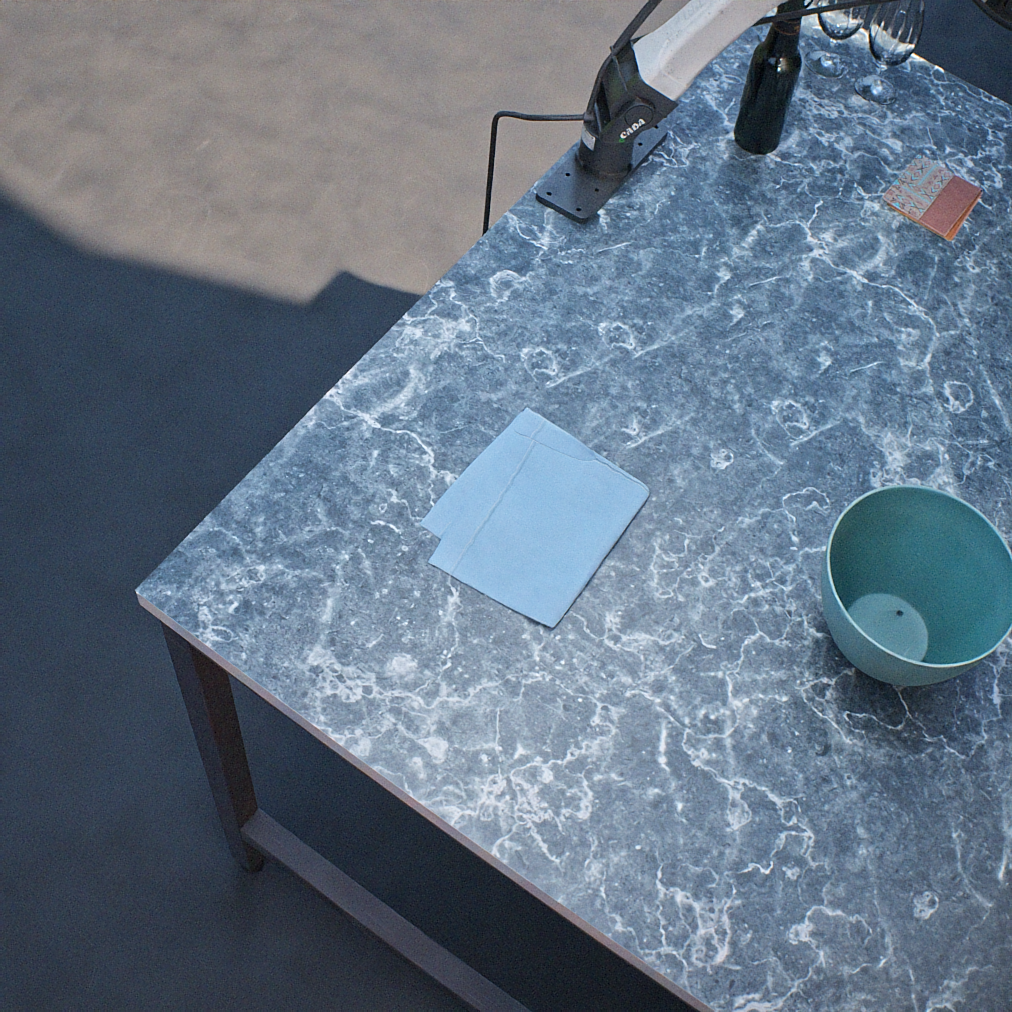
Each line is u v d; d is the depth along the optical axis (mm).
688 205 1506
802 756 1139
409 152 2776
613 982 1847
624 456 1318
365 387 1372
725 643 1203
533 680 1189
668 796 1125
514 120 2826
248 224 2673
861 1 1312
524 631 1216
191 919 1918
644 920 1065
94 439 2394
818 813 1109
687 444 1324
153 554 2261
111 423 2412
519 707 1176
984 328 1400
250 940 1899
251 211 2692
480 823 1118
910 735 1144
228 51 2977
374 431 1342
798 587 1232
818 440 1323
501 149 2777
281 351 2492
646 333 1403
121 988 1861
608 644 1207
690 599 1229
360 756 1155
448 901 1924
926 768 1126
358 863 1960
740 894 1073
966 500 1279
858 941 1044
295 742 2070
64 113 2879
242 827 1761
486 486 1293
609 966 1860
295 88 2898
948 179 1520
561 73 2911
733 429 1333
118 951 1892
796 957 1040
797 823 1105
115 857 1972
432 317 1421
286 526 1284
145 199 2721
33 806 2019
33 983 1865
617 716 1167
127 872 1959
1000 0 1273
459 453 1325
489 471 1302
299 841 1749
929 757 1132
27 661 2156
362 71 2925
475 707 1177
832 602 1100
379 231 2653
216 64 2952
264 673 1200
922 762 1129
